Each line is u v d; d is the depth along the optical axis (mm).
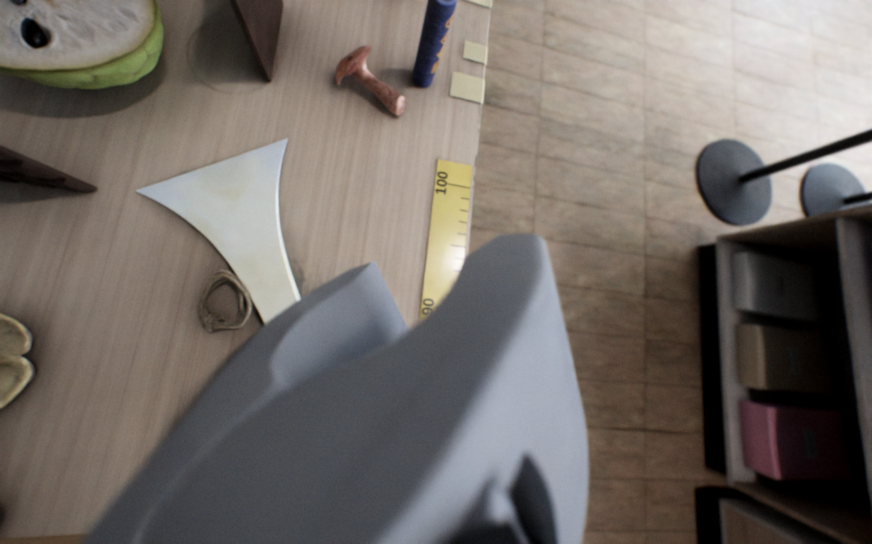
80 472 202
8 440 198
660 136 1508
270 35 249
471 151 289
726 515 1164
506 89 1366
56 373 206
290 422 64
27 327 207
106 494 203
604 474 1216
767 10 1786
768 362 1216
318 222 253
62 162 223
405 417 56
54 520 197
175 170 237
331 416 62
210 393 82
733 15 1727
